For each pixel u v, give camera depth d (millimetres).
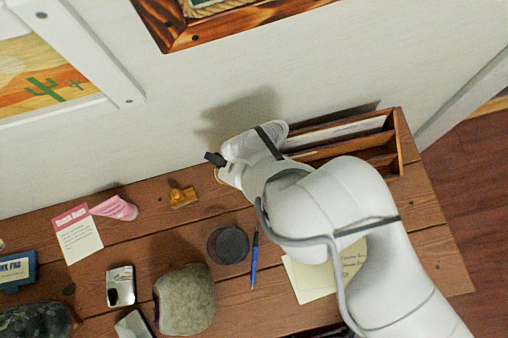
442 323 288
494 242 1549
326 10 454
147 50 439
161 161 828
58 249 909
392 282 294
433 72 738
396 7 489
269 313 819
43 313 715
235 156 469
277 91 633
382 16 500
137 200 910
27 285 900
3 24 328
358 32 521
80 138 618
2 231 936
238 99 623
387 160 803
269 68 551
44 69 413
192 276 699
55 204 936
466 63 738
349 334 901
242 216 871
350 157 331
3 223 940
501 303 1503
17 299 896
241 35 456
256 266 833
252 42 476
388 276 296
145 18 359
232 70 529
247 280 839
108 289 845
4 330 662
